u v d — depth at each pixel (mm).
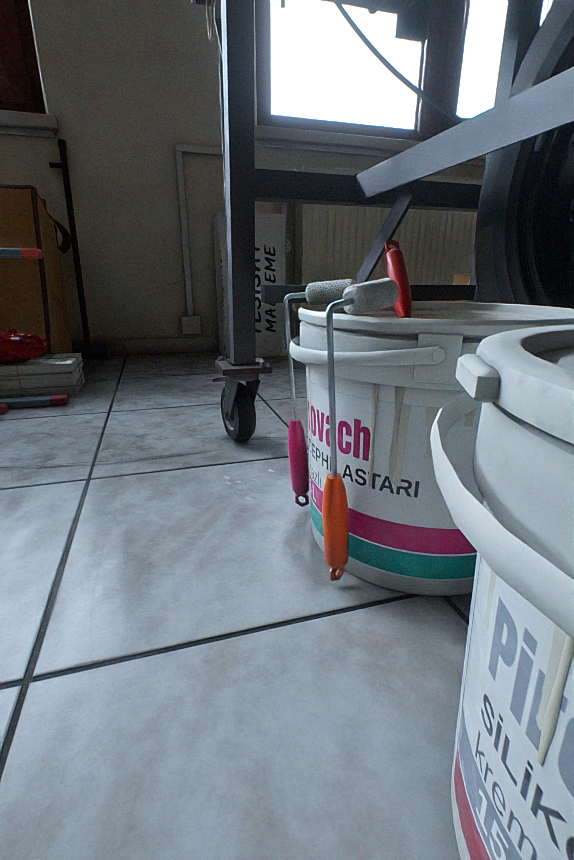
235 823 265
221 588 466
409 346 356
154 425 980
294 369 1585
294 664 374
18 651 387
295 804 275
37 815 269
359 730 320
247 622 420
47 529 574
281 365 1658
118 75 1539
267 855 250
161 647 392
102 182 1631
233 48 621
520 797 177
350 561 481
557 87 367
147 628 413
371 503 435
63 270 1690
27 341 1154
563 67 476
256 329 1765
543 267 544
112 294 1767
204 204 1753
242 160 672
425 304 610
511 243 566
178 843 256
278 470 752
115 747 308
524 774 172
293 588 466
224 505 636
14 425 978
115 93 1554
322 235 1799
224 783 286
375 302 376
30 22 1494
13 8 1457
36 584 471
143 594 457
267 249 1672
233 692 349
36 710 334
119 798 278
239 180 680
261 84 1747
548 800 160
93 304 1760
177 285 1826
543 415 128
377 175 659
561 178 531
